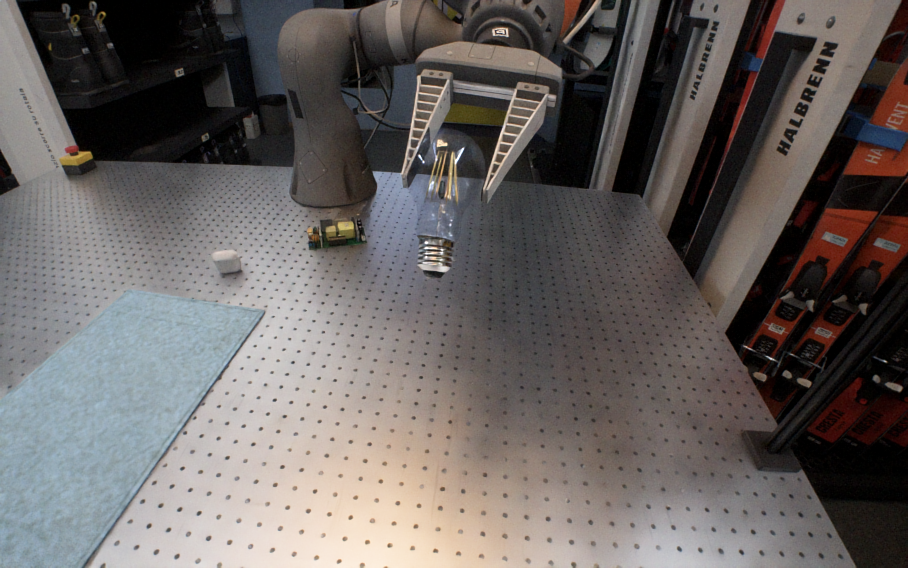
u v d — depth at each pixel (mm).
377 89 3949
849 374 434
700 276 1073
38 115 1513
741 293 936
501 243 965
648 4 1505
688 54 1183
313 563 428
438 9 833
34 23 1356
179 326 703
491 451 547
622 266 911
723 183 905
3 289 770
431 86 366
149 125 2249
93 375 607
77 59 1434
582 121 2839
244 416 572
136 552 421
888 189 745
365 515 474
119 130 2041
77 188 1157
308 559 431
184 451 523
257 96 4068
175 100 2434
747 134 822
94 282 799
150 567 411
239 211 1052
